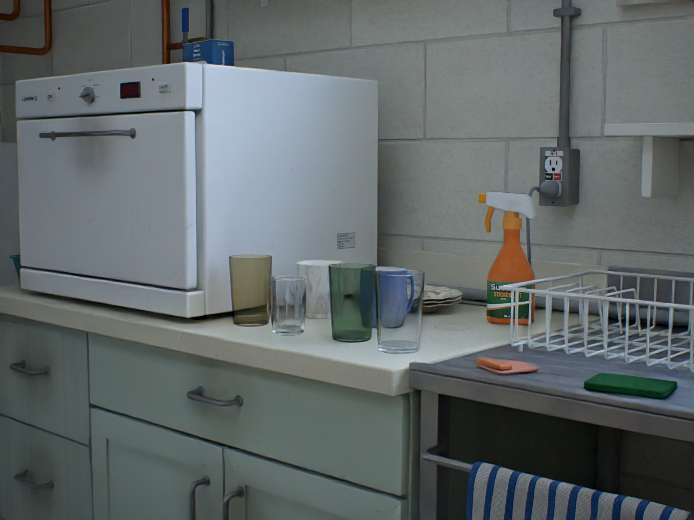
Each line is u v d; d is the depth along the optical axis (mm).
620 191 1731
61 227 1873
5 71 3123
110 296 1779
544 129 1824
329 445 1433
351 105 1901
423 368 1297
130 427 1770
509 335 1550
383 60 2071
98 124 1765
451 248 1989
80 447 1890
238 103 1682
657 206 1686
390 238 2095
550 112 1813
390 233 2094
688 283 1636
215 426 1606
